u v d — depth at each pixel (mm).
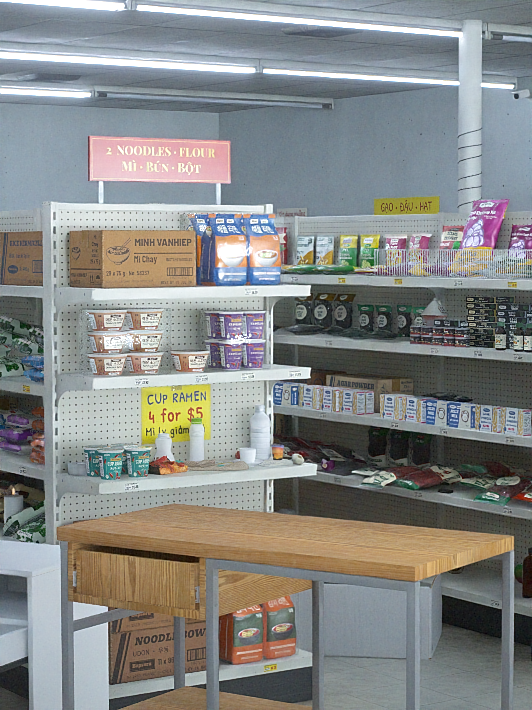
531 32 10802
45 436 6348
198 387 6653
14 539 6759
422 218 8656
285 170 16843
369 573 4019
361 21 10160
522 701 6624
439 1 9693
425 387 8690
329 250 9221
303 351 9534
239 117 17463
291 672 6586
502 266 7691
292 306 9571
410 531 4438
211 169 6653
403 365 8827
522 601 7590
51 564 5281
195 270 6309
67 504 6368
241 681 6463
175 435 6607
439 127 14949
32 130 16633
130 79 14211
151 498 6563
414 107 15214
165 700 4791
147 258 6195
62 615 4533
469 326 7940
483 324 7869
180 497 6634
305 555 4113
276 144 16951
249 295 6411
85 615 5435
